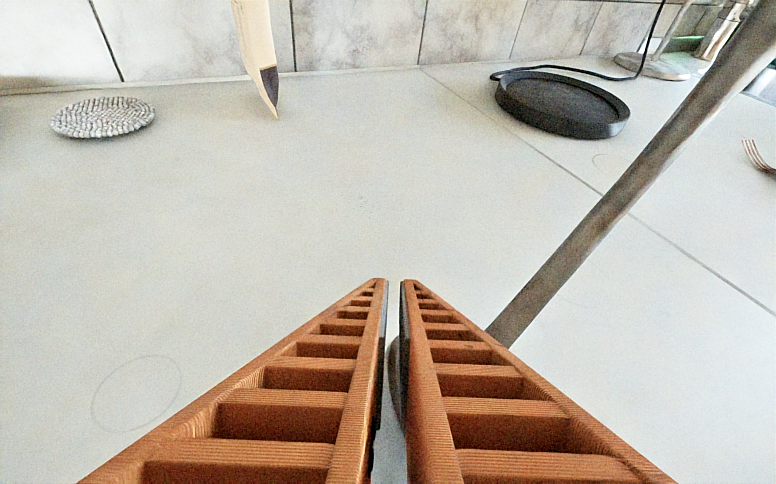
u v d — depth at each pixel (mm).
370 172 339
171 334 198
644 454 181
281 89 452
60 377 175
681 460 181
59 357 182
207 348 195
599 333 233
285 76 482
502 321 140
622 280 272
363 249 264
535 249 286
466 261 267
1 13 329
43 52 359
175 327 202
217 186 297
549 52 692
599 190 364
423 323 69
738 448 189
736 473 180
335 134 384
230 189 296
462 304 237
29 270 217
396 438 72
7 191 264
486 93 527
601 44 748
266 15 329
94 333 194
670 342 235
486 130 435
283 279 235
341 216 288
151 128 350
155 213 266
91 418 164
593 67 698
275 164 330
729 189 398
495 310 237
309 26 459
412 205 309
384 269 252
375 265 253
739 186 406
